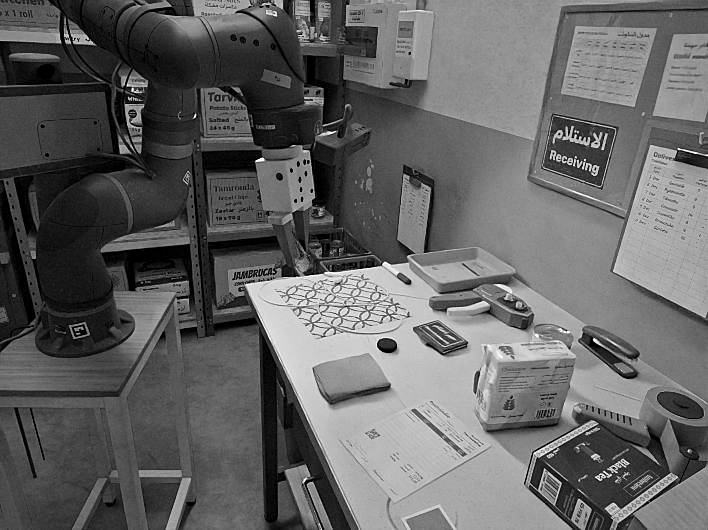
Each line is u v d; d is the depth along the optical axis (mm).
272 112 683
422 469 779
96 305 1100
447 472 777
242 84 665
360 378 947
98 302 1100
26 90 910
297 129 685
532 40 1293
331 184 2781
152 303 1318
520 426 868
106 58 2374
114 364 1073
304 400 912
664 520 487
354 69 2124
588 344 1124
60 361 1072
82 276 1050
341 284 1348
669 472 715
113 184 1006
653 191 997
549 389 842
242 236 2468
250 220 2512
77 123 1002
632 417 875
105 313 1128
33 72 910
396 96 1989
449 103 1662
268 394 1425
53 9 1870
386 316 1204
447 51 1640
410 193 1932
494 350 829
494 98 1453
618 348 1037
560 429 881
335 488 761
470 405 926
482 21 1464
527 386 830
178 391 1481
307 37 2279
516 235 1431
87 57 2343
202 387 2239
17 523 1130
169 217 1125
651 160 994
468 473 778
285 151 716
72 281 1043
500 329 1182
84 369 1052
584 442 759
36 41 1845
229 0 2080
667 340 1041
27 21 1858
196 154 2225
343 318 1184
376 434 842
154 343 1216
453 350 1082
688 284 953
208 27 599
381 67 1897
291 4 2296
